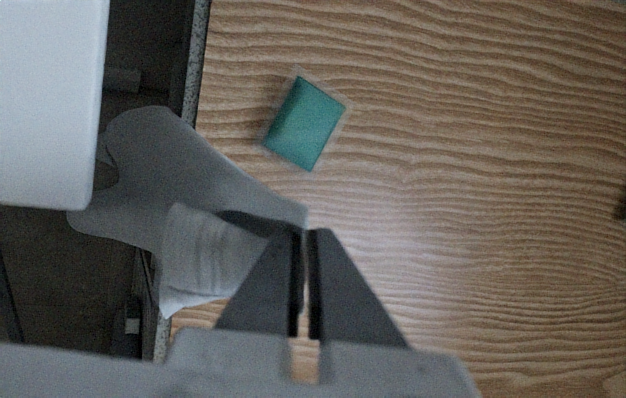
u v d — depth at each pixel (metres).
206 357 0.051
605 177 0.306
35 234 1.091
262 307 0.063
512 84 0.276
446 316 0.296
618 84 0.294
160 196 0.179
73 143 0.077
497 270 0.299
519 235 0.298
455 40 0.262
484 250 0.293
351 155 0.260
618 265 0.323
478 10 0.262
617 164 0.306
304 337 0.274
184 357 0.051
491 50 0.268
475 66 0.268
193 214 0.110
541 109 0.284
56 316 1.138
